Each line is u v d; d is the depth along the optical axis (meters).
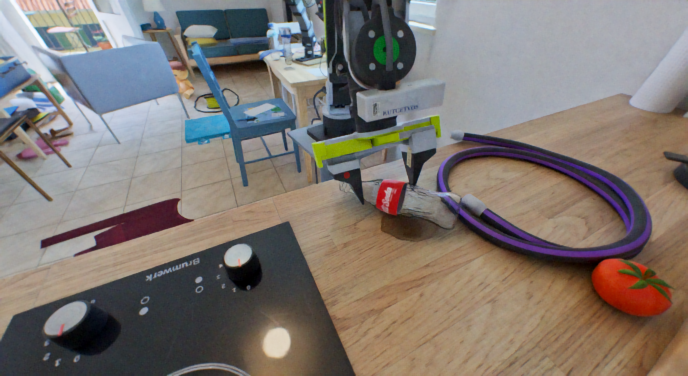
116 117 2.630
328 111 0.613
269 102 1.823
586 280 0.291
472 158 0.489
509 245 0.310
